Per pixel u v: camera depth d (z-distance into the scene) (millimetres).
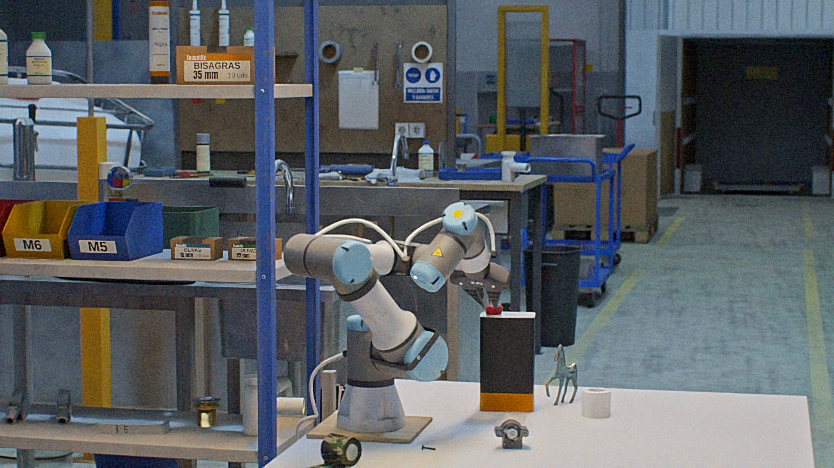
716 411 3151
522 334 3121
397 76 8057
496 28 18698
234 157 8398
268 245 3577
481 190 7338
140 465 4254
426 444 2868
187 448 3678
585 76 18517
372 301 2771
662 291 10346
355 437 2890
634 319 9151
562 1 18491
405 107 8105
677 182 18892
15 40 20067
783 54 21275
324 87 8191
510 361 3129
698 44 21517
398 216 6264
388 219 6274
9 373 6107
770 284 10697
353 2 8169
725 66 21464
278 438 3764
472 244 2904
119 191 4318
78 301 4149
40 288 4149
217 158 8420
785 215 16040
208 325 5900
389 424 2931
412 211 5638
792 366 7662
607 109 18410
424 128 8066
